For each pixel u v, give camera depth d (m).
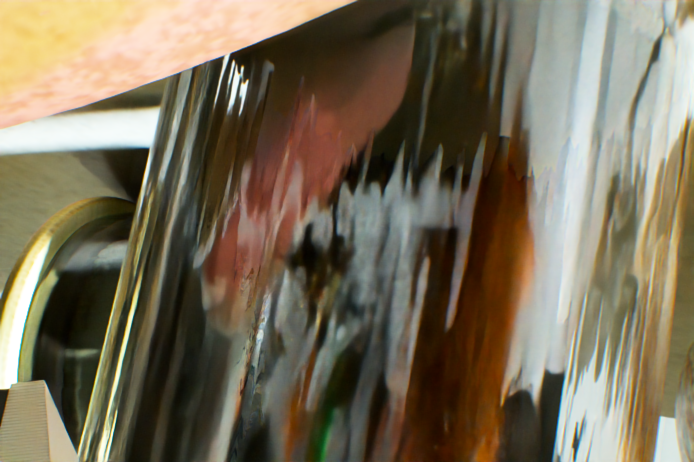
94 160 0.437
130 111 0.400
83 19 0.212
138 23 0.215
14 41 0.213
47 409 0.145
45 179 0.460
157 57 0.224
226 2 0.217
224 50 0.230
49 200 0.476
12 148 0.442
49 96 0.226
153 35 0.218
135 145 0.421
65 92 0.226
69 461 0.149
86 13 0.211
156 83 0.381
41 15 0.211
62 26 0.212
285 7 0.223
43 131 0.425
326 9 0.229
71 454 0.152
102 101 0.398
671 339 0.469
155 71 0.228
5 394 0.147
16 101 0.226
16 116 0.231
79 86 0.225
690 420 0.378
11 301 0.409
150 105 0.394
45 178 0.459
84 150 0.432
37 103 0.228
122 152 0.427
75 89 0.226
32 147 0.438
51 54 0.216
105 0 0.210
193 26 0.219
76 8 0.211
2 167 0.458
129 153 0.427
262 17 0.223
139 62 0.224
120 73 0.225
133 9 0.213
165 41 0.220
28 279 0.412
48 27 0.212
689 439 0.383
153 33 0.218
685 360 0.389
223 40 0.226
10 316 0.407
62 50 0.216
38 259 0.415
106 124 0.411
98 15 0.212
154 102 0.392
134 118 0.404
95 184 0.455
